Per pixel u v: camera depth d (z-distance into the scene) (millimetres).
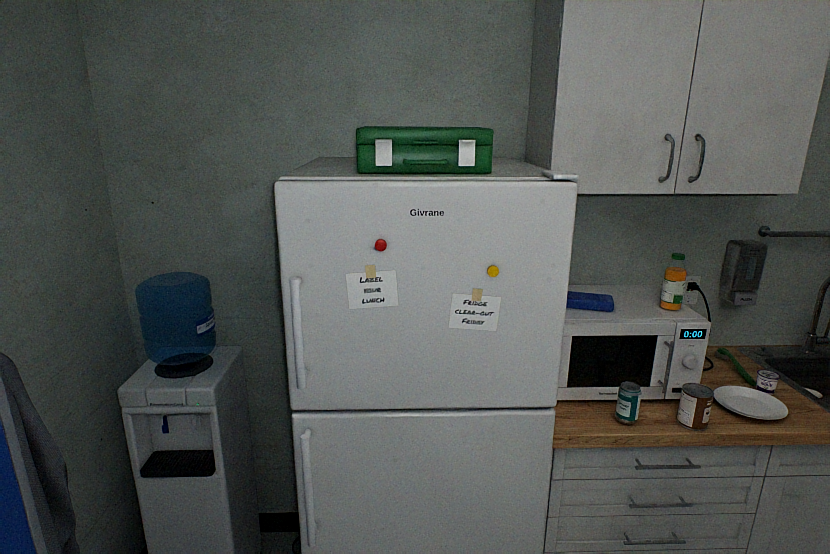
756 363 1996
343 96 1815
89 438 1767
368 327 1270
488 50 1786
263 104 1815
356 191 1170
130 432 1698
